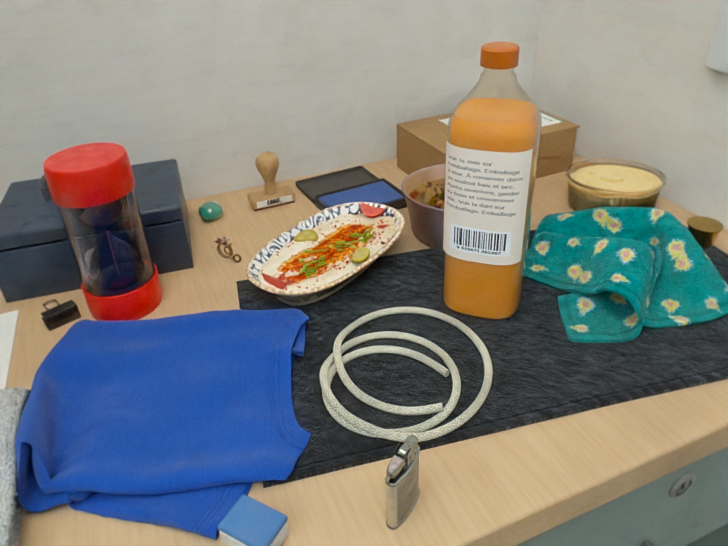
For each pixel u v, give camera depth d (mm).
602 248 609
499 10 919
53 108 738
